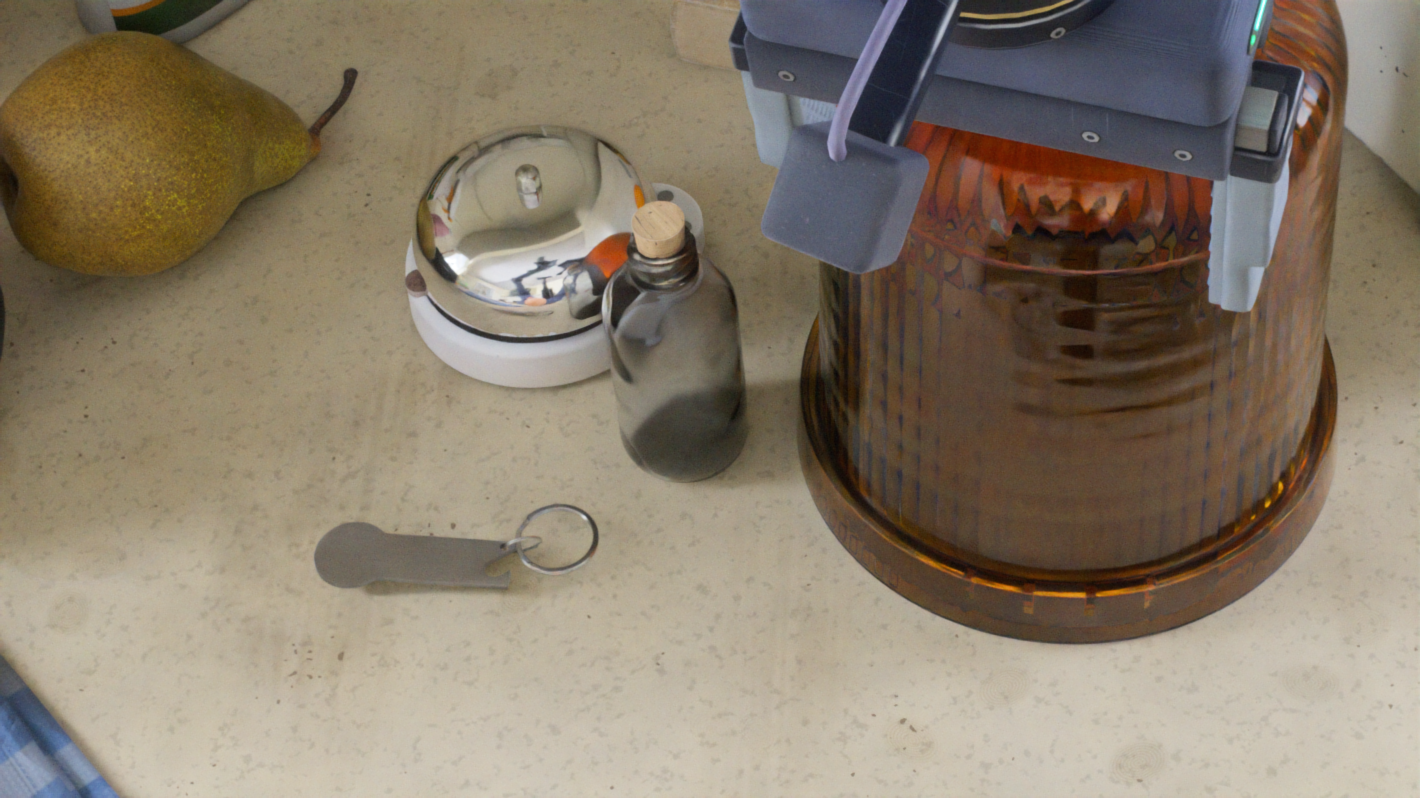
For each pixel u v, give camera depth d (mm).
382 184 957
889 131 561
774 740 810
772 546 853
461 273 876
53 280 940
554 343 885
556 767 810
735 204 940
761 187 944
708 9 960
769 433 879
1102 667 818
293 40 1004
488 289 873
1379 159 933
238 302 929
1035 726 807
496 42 996
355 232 944
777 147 704
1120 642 823
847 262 550
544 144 899
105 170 884
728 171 950
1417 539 838
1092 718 807
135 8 983
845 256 550
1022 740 804
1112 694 812
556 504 861
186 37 1002
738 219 936
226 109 913
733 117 965
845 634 831
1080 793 793
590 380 898
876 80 566
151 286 936
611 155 897
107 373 914
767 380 893
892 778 800
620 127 966
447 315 905
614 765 809
